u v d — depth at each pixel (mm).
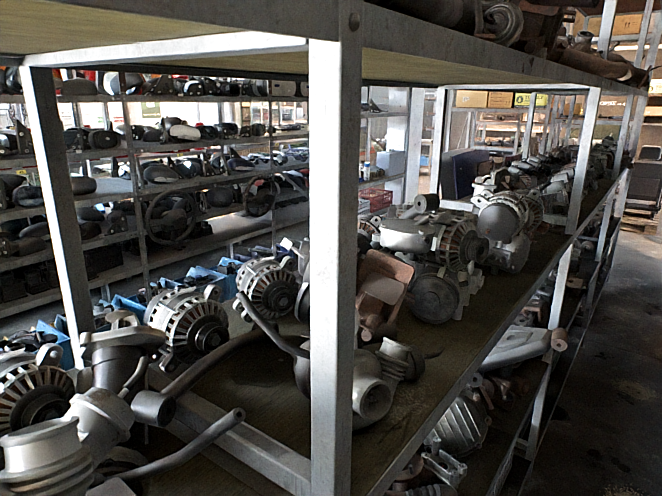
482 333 1025
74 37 481
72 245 802
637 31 5481
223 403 783
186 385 684
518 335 1685
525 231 1453
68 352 2808
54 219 777
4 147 2247
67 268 803
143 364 524
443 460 1367
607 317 3906
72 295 819
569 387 2949
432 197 1047
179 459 480
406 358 738
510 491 1966
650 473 2273
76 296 825
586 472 2276
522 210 1267
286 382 842
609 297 4305
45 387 666
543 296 2459
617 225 4149
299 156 4138
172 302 873
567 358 2984
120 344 689
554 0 747
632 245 5863
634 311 4023
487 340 996
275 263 1086
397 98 5611
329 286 443
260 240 5936
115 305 3480
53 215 775
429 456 1356
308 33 339
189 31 434
